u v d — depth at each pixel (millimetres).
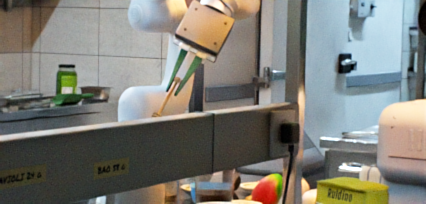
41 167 1424
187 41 2082
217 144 1809
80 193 1500
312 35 6401
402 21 7866
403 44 7880
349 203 1667
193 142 1744
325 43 6560
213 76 5641
